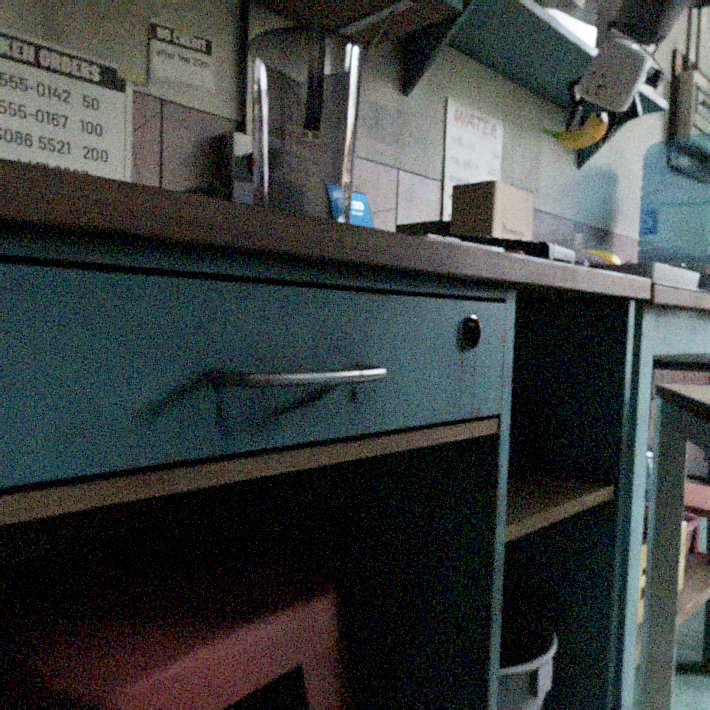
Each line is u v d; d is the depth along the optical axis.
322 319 0.408
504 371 0.571
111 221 0.292
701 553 1.566
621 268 0.855
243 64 0.952
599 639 0.795
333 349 0.416
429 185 1.282
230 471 0.369
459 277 0.502
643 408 0.856
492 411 0.557
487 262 0.513
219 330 0.353
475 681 0.595
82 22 0.783
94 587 0.554
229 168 0.920
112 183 0.292
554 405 0.835
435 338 0.493
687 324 0.991
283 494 0.808
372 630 0.694
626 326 0.764
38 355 0.287
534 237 1.588
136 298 0.318
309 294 0.399
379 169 1.176
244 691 0.481
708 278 1.097
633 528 0.856
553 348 0.835
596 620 0.797
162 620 0.499
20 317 0.280
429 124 1.269
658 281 0.851
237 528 0.886
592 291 0.653
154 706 0.421
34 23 0.745
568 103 1.600
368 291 0.691
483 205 1.000
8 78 0.726
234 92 0.944
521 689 0.697
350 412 0.431
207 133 0.917
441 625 0.624
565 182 1.683
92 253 0.303
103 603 0.524
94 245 0.303
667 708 0.790
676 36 2.180
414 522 0.648
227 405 0.360
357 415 0.436
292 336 0.391
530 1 1.133
